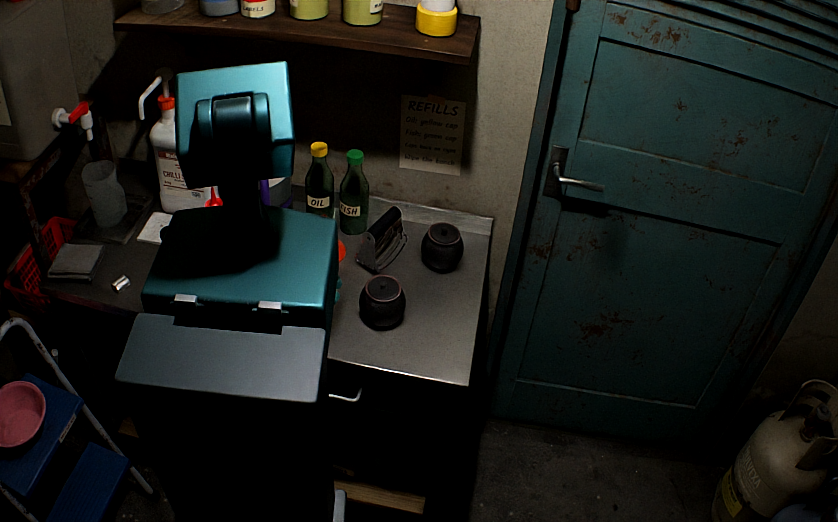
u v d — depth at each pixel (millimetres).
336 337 1369
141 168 1704
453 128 1480
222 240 673
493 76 1384
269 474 663
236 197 629
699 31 1274
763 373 1795
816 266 1514
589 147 1518
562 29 1284
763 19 1228
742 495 1755
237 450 635
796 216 1505
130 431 1810
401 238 1579
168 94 1444
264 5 1205
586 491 2045
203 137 579
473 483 2050
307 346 622
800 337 1678
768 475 1643
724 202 1531
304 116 1533
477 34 1328
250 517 735
